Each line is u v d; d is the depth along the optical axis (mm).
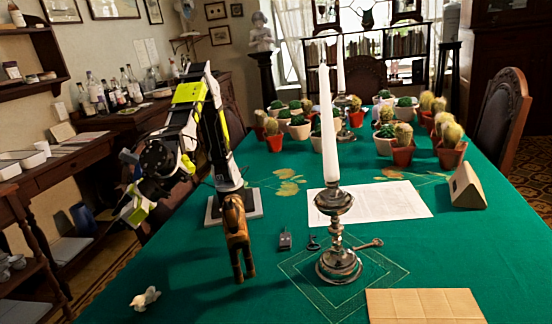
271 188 1209
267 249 883
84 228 2125
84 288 1964
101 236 2105
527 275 686
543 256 727
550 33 2772
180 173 693
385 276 737
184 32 3713
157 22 3375
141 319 717
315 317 661
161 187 693
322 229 933
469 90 3088
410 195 1035
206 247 928
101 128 2319
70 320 1741
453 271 723
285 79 4179
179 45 3792
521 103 1305
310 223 967
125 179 1041
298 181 1232
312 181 1216
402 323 617
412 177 1142
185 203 1175
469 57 3076
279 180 1261
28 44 2071
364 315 650
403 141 1187
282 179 1266
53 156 1856
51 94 2211
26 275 1517
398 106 1715
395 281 719
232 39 3924
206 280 803
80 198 2405
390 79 3358
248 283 775
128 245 2323
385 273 745
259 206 1072
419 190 1056
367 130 1653
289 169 1343
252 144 1692
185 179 702
